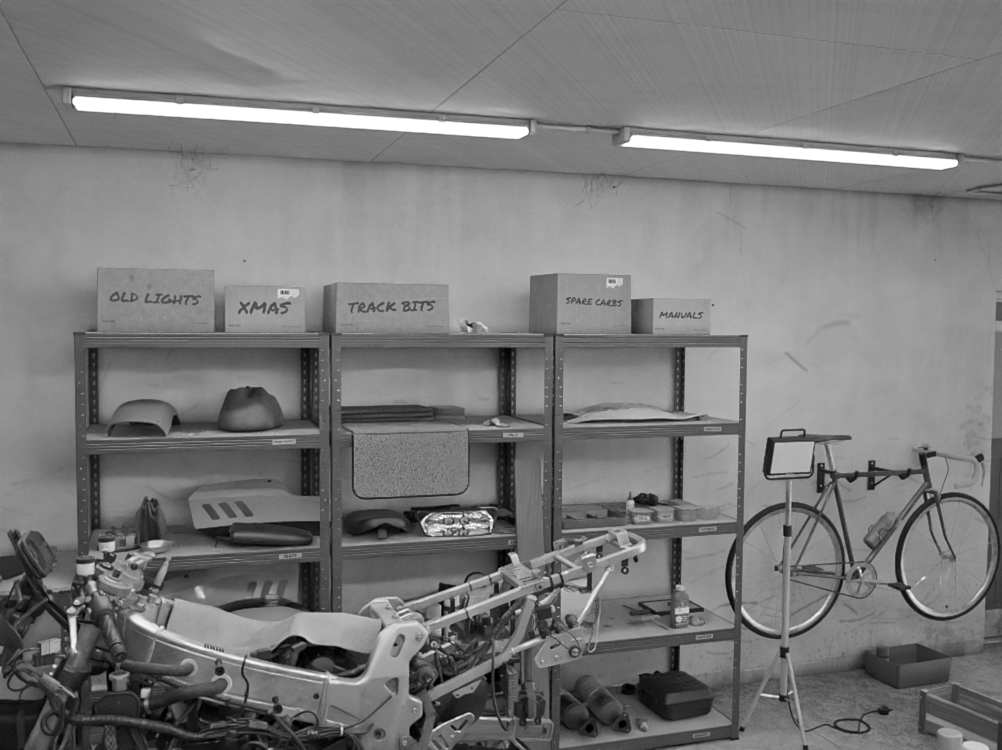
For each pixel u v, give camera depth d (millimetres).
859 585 4965
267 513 4045
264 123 3549
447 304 4037
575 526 4171
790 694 4970
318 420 4304
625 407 4361
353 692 2550
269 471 4320
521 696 2960
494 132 3420
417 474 3896
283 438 3734
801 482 5169
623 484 4851
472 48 2566
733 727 4409
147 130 3684
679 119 3436
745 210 4982
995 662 5445
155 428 3928
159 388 4161
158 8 2243
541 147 4005
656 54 2609
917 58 2617
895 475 5046
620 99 3137
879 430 5306
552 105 3232
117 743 2373
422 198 4468
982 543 5567
